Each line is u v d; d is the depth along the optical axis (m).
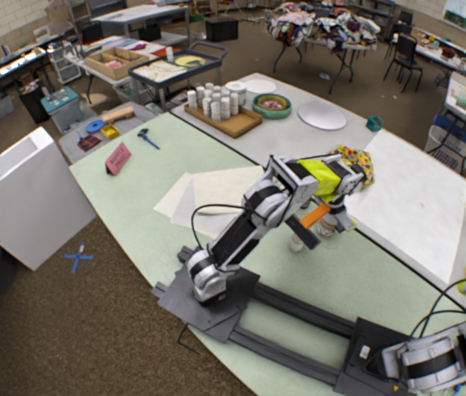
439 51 3.037
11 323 1.158
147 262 0.722
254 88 1.437
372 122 1.191
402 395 0.414
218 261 0.495
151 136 1.129
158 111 1.667
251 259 0.732
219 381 1.076
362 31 2.356
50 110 2.225
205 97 1.192
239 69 3.453
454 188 0.920
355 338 0.530
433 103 3.124
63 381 0.995
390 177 0.955
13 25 3.267
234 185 0.920
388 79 3.554
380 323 0.589
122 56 1.959
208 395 1.028
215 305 0.590
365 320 0.558
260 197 0.413
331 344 0.565
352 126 1.195
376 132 1.171
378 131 1.178
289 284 0.679
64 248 1.550
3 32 3.183
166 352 1.165
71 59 2.204
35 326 1.176
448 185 0.931
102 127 1.371
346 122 1.217
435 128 2.158
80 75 3.571
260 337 0.551
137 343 1.186
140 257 0.732
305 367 0.500
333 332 0.576
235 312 0.579
